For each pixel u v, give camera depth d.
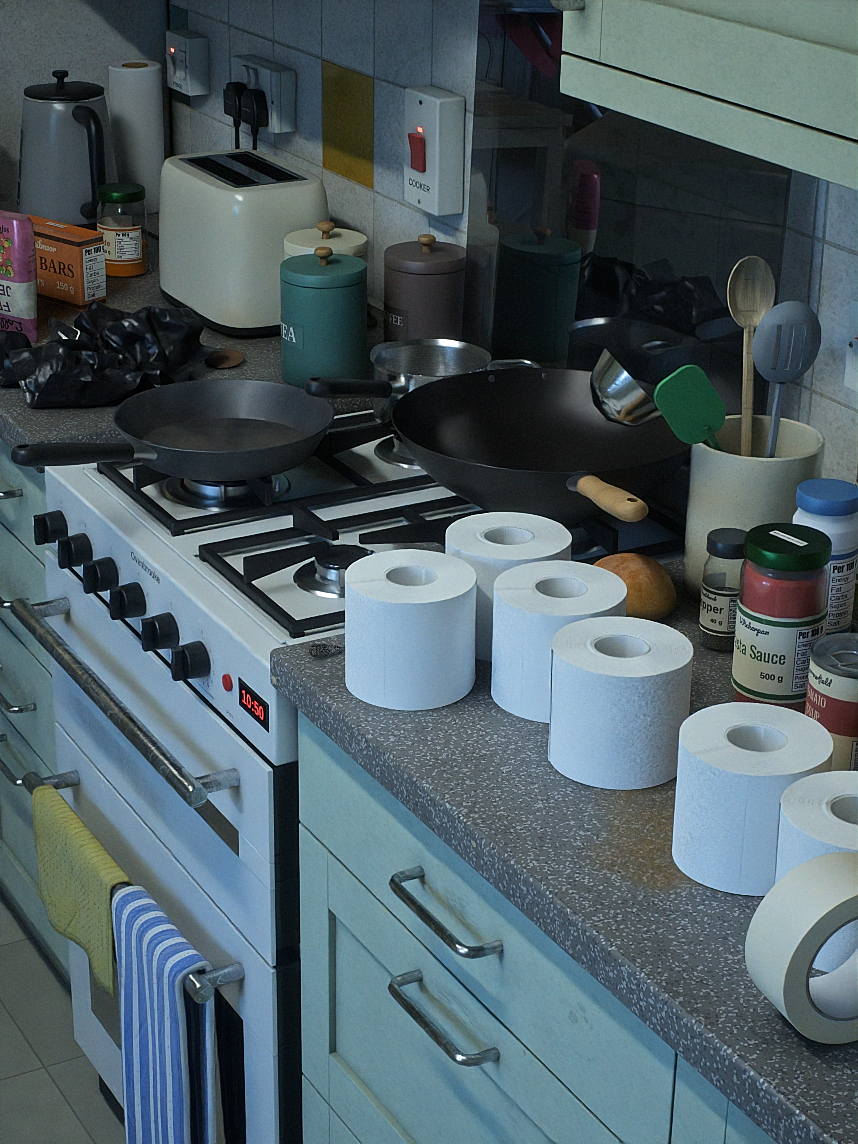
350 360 2.635
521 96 2.552
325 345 2.614
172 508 2.345
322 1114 2.137
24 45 3.319
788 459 1.994
